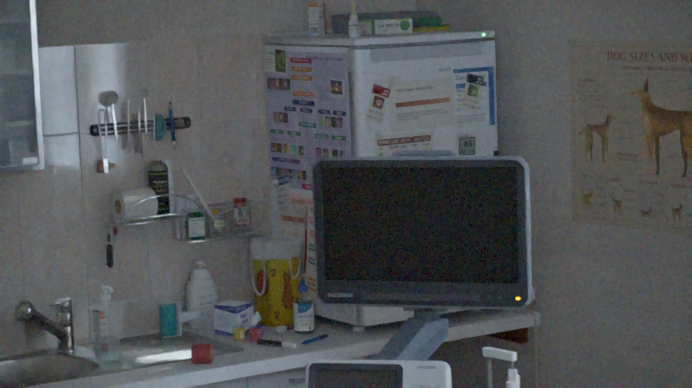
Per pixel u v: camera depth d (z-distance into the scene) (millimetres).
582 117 5361
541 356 5626
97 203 5393
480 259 4419
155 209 5390
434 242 4446
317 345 5237
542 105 5506
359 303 4516
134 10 5416
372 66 5263
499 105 5675
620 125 5230
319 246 4526
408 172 4442
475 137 5466
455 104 5439
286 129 5586
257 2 5647
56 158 5308
